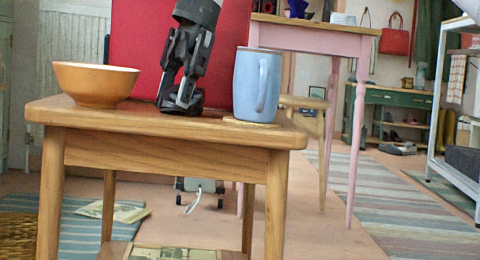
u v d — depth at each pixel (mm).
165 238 2130
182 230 2248
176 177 2906
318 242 2297
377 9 5537
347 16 2599
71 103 881
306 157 4320
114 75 831
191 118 868
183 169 871
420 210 3031
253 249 2122
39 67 2793
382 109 5297
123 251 1377
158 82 1020
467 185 3054
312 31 2432
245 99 859
